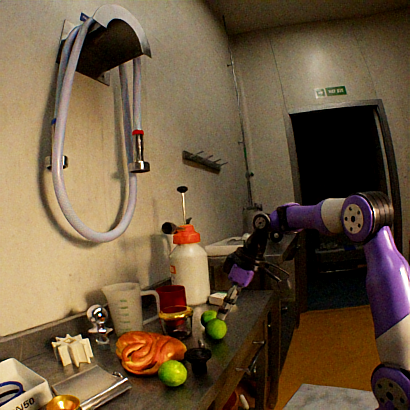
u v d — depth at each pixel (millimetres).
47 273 598
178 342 498
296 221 448
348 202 309
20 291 510
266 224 503
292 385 1287
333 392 445
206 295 866
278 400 1161
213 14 2281
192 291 844
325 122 4756
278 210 495
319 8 2145
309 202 4450
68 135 708
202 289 857
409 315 213
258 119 2723
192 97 1554
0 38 463
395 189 2128
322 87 2427
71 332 560
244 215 2311
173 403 328
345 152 4606
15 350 401
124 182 932
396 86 2060
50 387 335
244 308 770
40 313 550
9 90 506
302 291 2518
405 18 1949
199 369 428
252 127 2750
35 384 323
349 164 4577
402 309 219
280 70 2610
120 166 919
